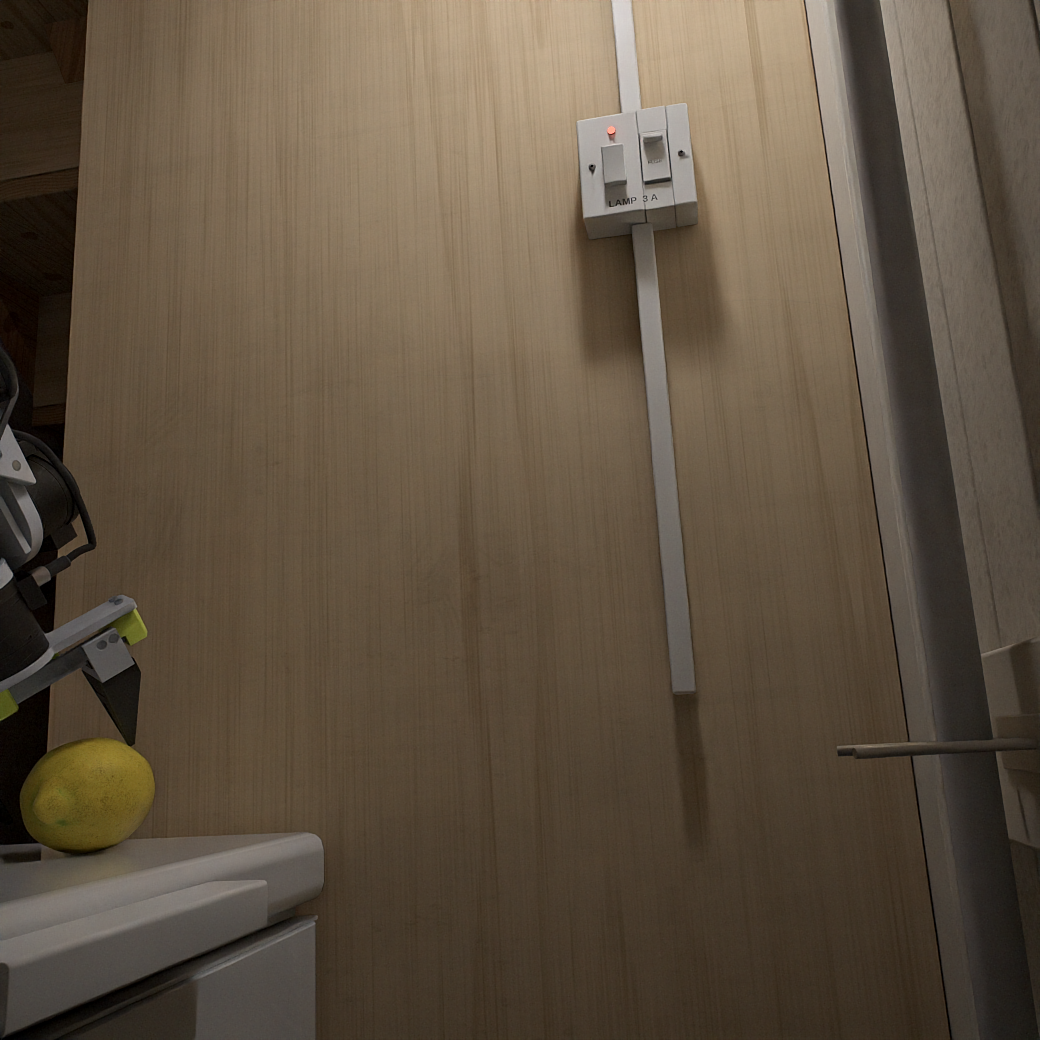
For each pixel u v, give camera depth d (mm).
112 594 780
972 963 406
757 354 720
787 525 689
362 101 835
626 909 655
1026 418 432
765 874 644
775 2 779
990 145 444
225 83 867
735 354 723
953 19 480
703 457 712
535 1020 652
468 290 777
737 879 646
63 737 762
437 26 837
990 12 428
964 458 535
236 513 774
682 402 723
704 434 715
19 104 1120
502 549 726
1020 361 433
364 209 812
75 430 820
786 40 770
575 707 691
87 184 873
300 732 726
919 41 544
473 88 817
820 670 664
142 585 777
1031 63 387
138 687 645
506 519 730
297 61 857
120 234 854
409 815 697
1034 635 449
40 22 1084
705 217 751
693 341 732
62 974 358
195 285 828
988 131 445
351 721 720
